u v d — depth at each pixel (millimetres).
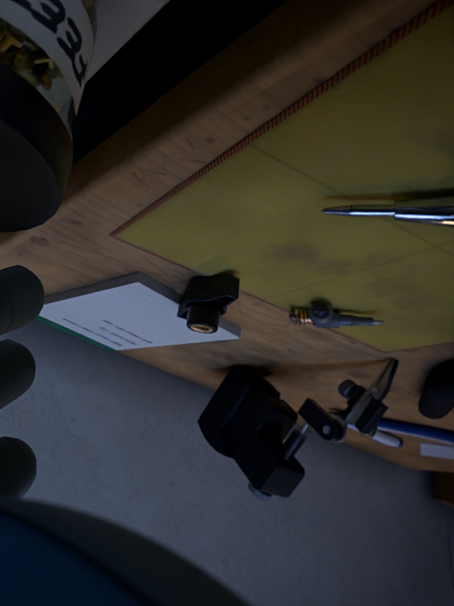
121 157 243
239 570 572
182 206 256
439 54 153
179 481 555
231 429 461
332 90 173
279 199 234
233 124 199
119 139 252
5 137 117
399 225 232
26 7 125
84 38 142
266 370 474
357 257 264
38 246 338
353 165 204
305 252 271
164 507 538
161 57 258
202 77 207
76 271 362
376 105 175
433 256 249
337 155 201
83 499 493
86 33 143
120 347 484
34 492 469
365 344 365
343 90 172
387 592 693
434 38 149
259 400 445
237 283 302
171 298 352
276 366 457
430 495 790
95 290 370
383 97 171
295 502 638
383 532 714
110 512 505
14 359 208
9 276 186
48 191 134
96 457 509
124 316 402
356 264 271
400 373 405
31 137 118
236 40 196
